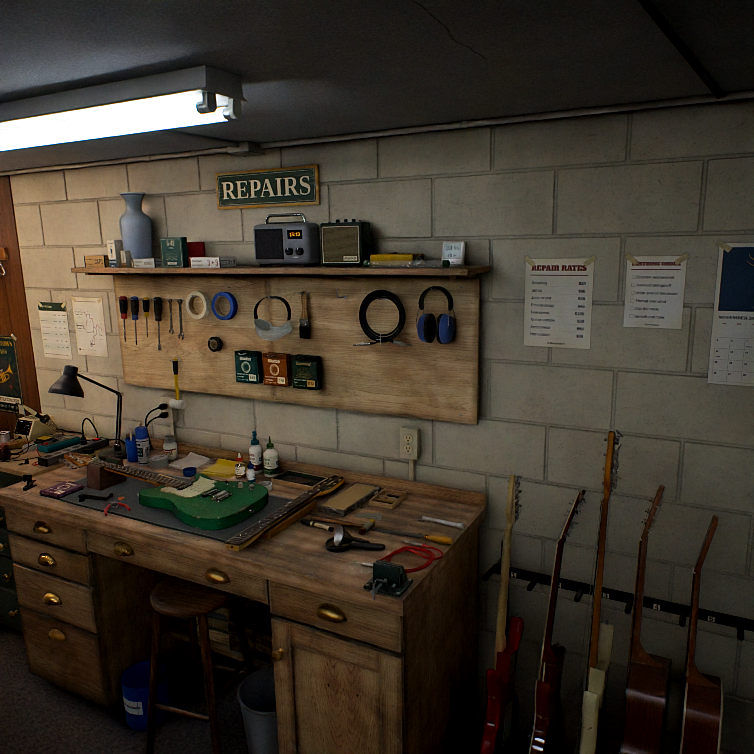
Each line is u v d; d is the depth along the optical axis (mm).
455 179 2129
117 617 2514
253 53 1222
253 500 2272
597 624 1980
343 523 2158
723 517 1950
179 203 2695
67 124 1510
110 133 1565
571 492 2155
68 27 1052
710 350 1875
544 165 1990
